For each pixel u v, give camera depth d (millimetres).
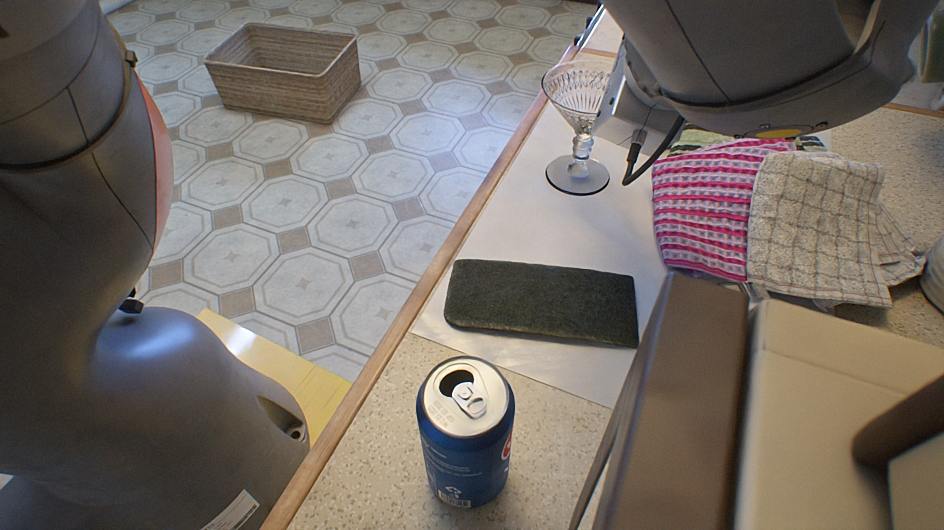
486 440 322
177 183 2116
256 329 1635
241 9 3196
